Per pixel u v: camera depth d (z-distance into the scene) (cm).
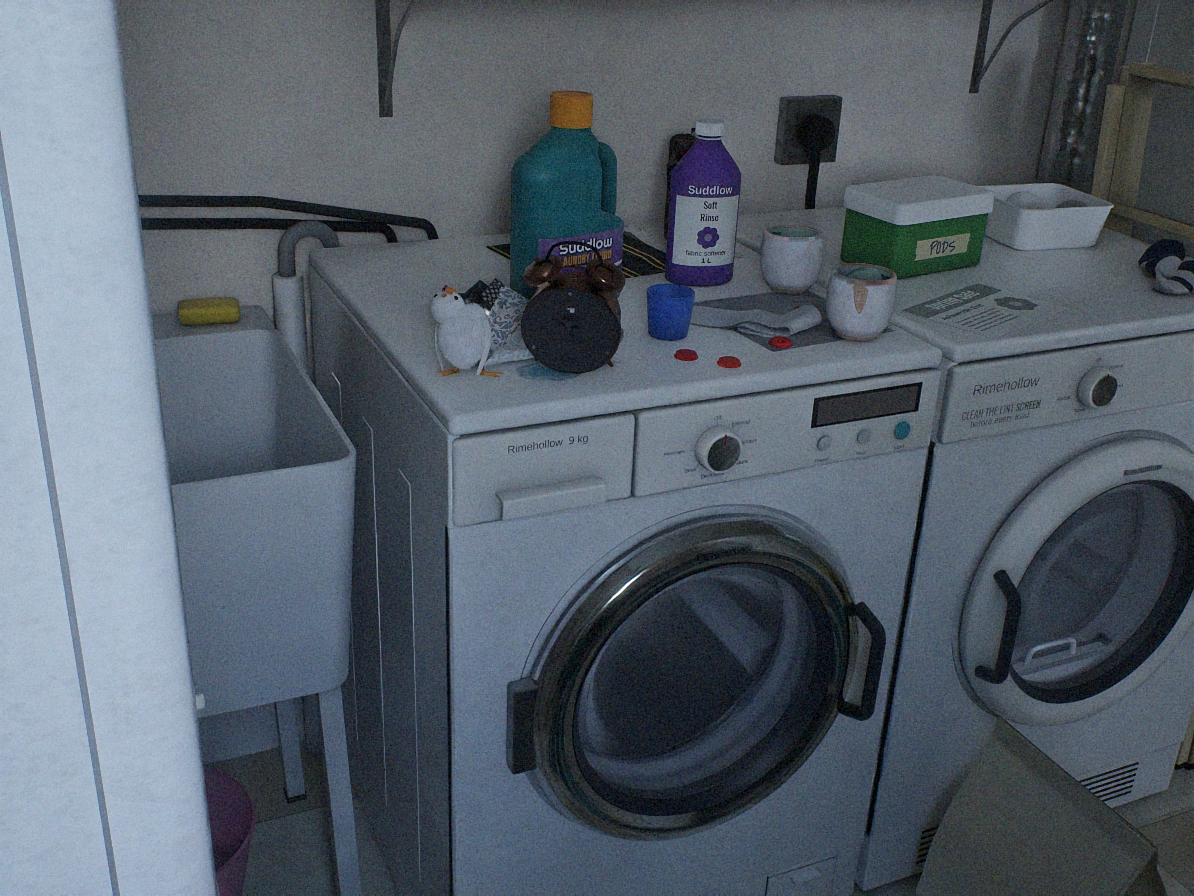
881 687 190.3
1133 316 183.7
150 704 37.2
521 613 156.6
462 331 148.4
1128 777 228.8
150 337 34.0
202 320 193.3
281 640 160.5
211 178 195.6
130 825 38.5
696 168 181.2
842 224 224.8
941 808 208.7
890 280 165.3
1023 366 174.9
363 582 195.6
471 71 205.9
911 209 190.2
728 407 156.4
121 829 38.4
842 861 203.8
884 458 171.7
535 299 148.9
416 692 174.2
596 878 181.1
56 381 32.3
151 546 35.4
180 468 196.0
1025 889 178.2
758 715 187.4
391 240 207.6
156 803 38.6
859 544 176.3
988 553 186.3
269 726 237.9
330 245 201.7
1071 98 245.9
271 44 191.4
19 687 35.2
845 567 176.9
